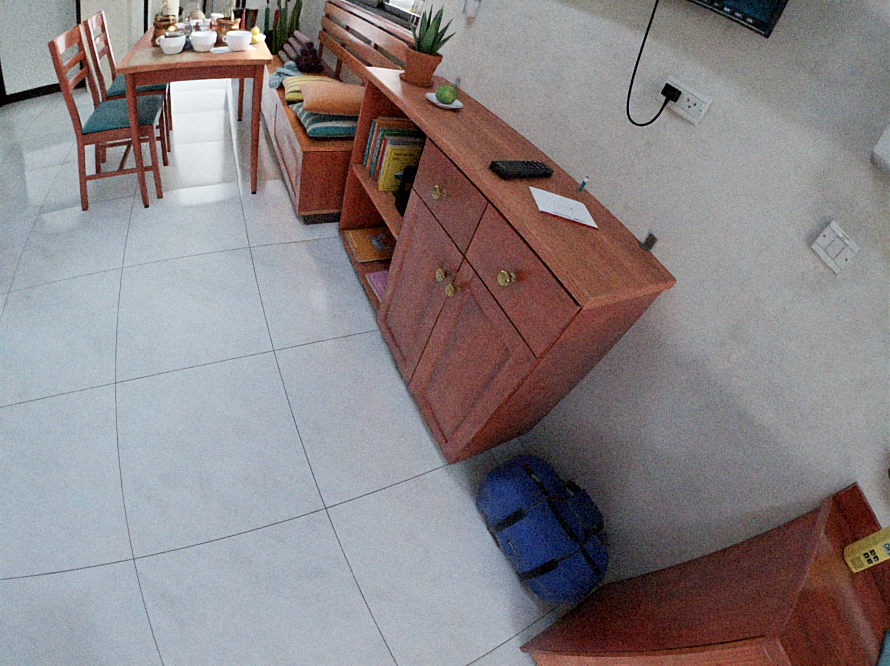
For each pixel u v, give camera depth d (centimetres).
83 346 107.4
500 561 108.5
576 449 115.5
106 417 96.8
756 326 64.1
